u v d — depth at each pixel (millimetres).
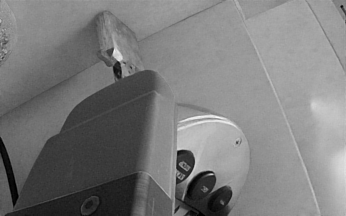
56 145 82
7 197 256
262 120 188
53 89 259
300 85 209
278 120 184
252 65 198
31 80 236
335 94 198
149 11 202
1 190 261
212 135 107
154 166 60
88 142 73
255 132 188
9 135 270
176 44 222
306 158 197
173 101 86
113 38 179
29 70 223
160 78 88
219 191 127
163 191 56
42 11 170
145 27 218
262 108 189
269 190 177
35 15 171
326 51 206
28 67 218
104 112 83
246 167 133
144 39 234
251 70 197
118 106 81
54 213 57
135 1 188
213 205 127
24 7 162
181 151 101
